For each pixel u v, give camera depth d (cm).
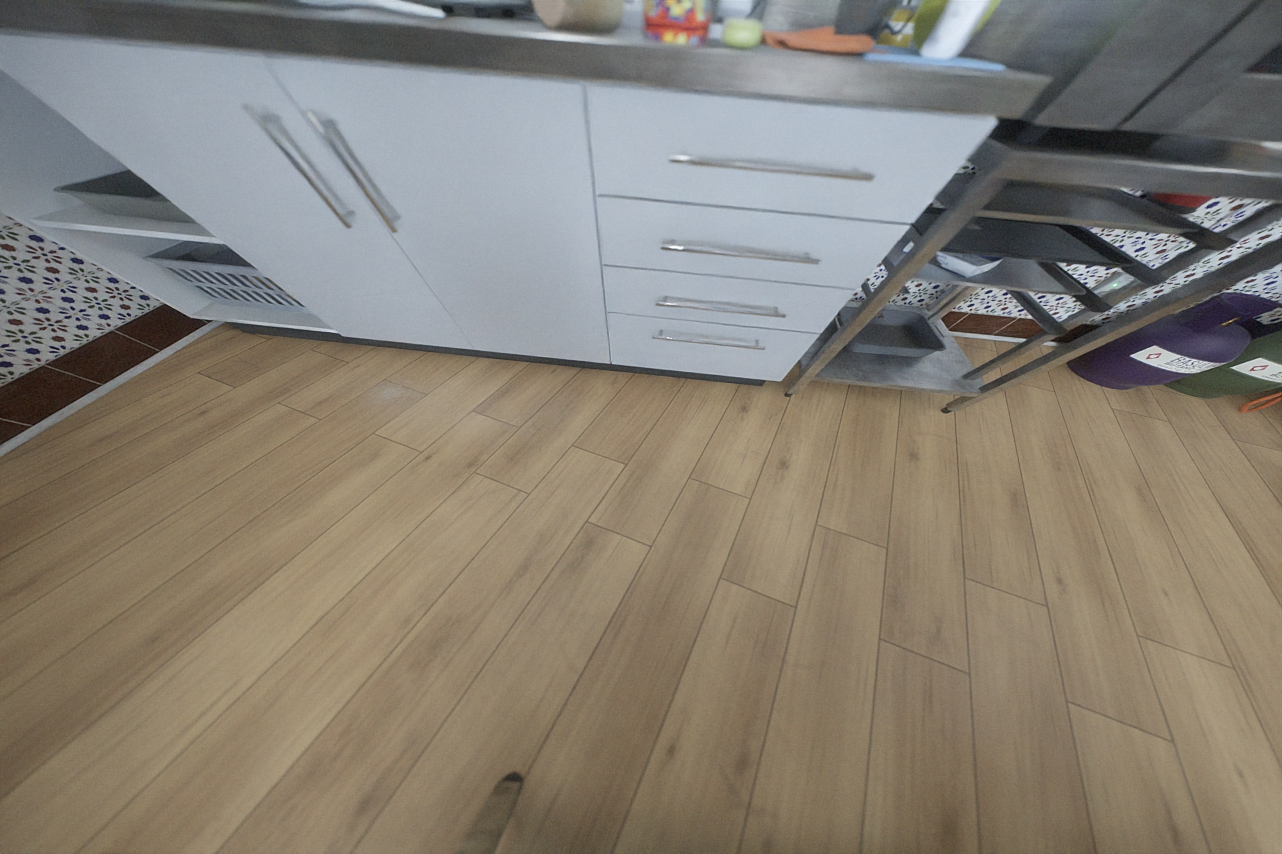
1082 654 71.2
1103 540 87.8
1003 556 83.7
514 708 61.1
